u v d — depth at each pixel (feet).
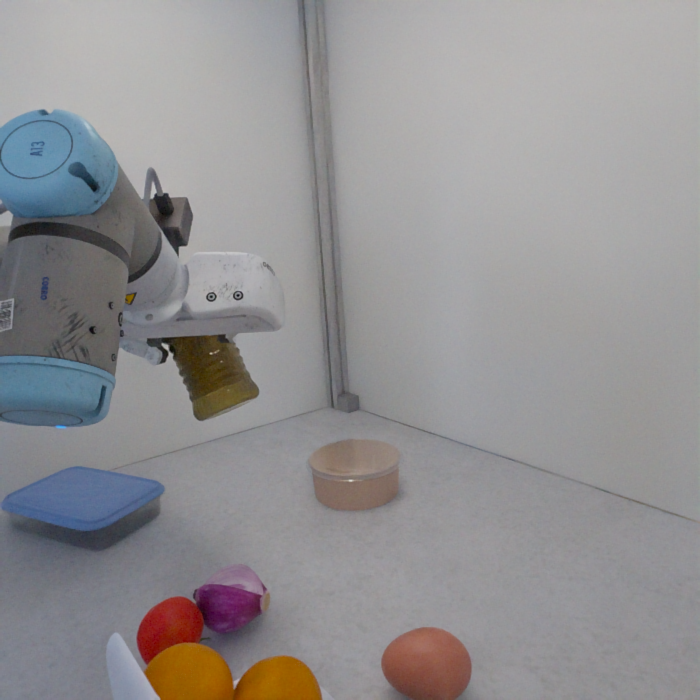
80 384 0.866
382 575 2.118
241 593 1.783
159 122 3.270
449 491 2.771
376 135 3.526
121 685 1.091
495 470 2.978
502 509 2.558
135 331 1.530
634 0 2.193
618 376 2.516
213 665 1.282
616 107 2.319
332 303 4.069
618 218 2.392
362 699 1.554
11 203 0.897
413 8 3.102
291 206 3.902
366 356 4.019
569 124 2.495
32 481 3.074
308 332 4.123
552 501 2.602
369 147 3.599
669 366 2.329
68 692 1.648
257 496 2.854
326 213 3.940
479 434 3.263
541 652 1.683
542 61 2.545
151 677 1.239
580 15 2.372
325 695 1.407
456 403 3.370
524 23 2.584
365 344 4.004
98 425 3.259
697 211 2.144
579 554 2.170
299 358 4.101
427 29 3.049
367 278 3.852
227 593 1.769
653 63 2.178
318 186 3.909
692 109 2.098
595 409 2.636
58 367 0.847
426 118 3.166
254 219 3.734
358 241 3.861
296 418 4.082
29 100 2.851
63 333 0.865
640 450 2.494
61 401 0.842
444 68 3.002
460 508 2.593
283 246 3.900
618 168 2.355
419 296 3.467
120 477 2.829
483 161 2.903
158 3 3.187
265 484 2.991
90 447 3.246
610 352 2.527
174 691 1.206
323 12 3.731
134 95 3.165
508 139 2.760
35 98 2.866
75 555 2.403
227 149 3.554
